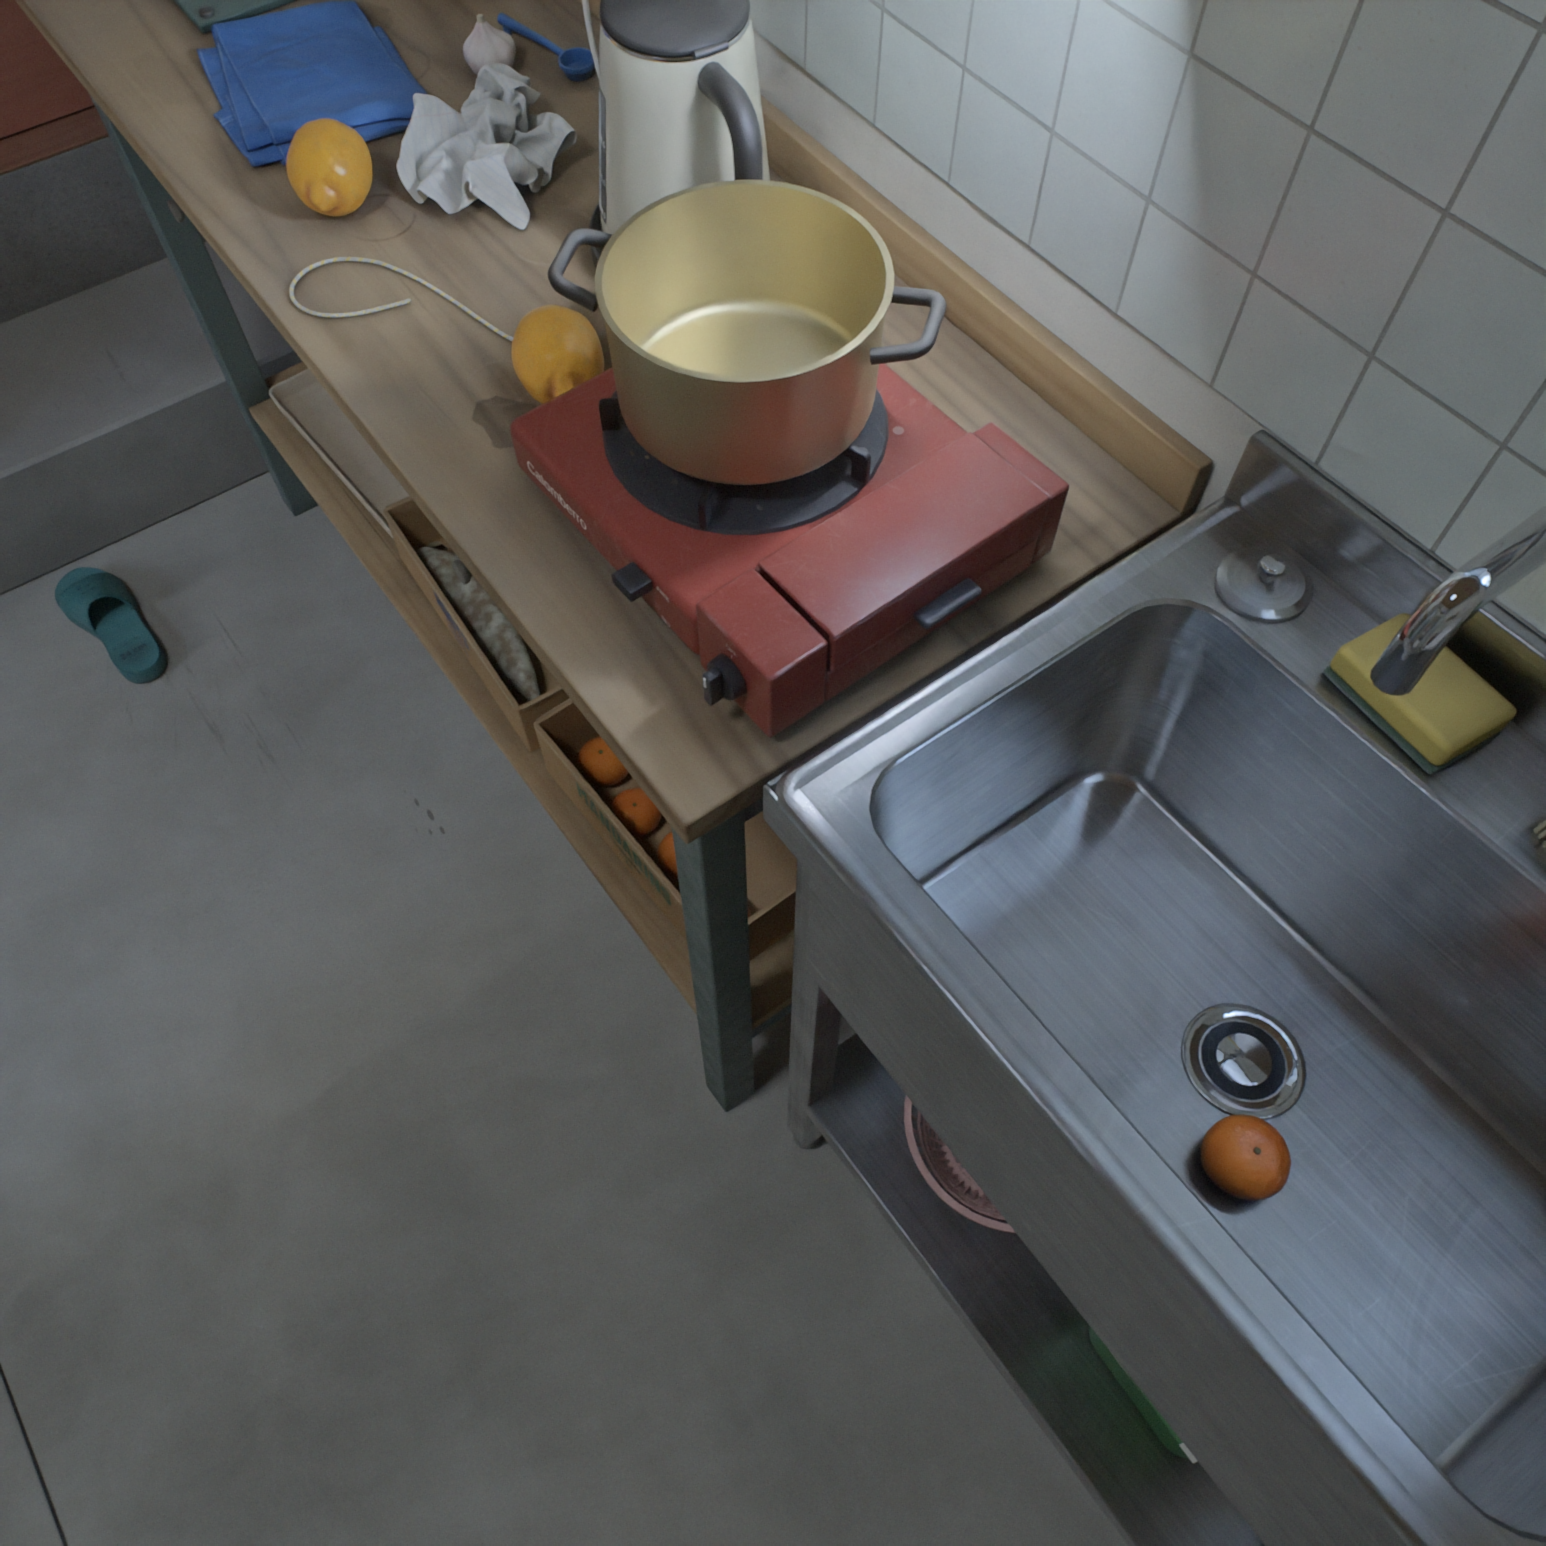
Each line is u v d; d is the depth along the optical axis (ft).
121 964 5.688
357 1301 4.958
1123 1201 2.390
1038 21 3.049
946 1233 4.402
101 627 6.537
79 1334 4.929
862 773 2.874
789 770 2.879
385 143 4.297
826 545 2.996
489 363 3.769
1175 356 3.216
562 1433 4.714
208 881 5.886
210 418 6.717
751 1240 5.036
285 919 5.781
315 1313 4.941
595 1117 5.294
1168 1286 2.399
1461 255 2.497
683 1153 5.212
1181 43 2.765
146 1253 5.069
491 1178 5.179
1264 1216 3.050
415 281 3.954
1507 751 2.867
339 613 6.659
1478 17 2.269
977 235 3.627
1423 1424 2.830
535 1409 4.755
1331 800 3.072
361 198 4.024
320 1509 4.616
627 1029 5.483
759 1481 4.624
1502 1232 3.026
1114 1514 3.984
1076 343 3.515
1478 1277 2.978
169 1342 4.905
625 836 4.703
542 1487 4.630
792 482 3.206
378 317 3.875
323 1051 5.464
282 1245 5.069
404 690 6.405
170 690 6.431
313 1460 4.693
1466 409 2.648
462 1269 5.007
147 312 6.854
